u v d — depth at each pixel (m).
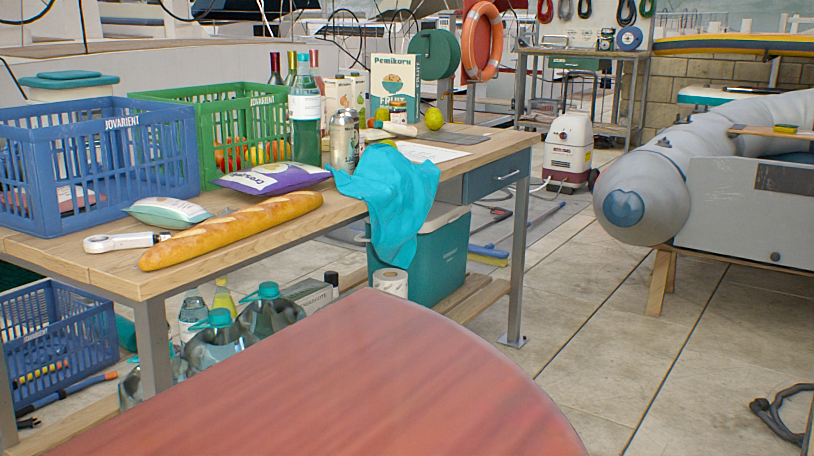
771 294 3.292
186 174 1.639
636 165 2.740
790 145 4.170
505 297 3.216
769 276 3.510
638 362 2.648
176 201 1.425
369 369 0.848
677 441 2.172
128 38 7.168
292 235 1.470
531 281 3.406
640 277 3.477
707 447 2.145
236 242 1.364
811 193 2.510
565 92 5.037
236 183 1.637
